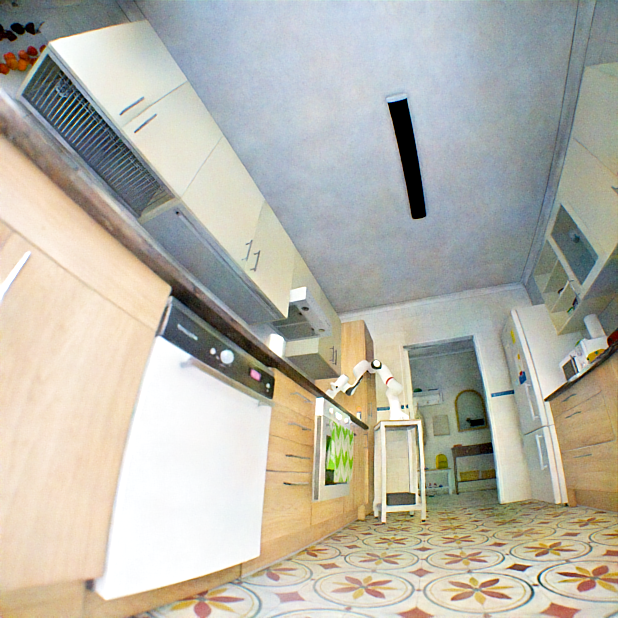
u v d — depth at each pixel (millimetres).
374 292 3709
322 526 1484
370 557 1081
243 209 1622
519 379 2324
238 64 1459
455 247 2890
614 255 1162
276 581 771
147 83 904
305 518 1184
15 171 329
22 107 635
